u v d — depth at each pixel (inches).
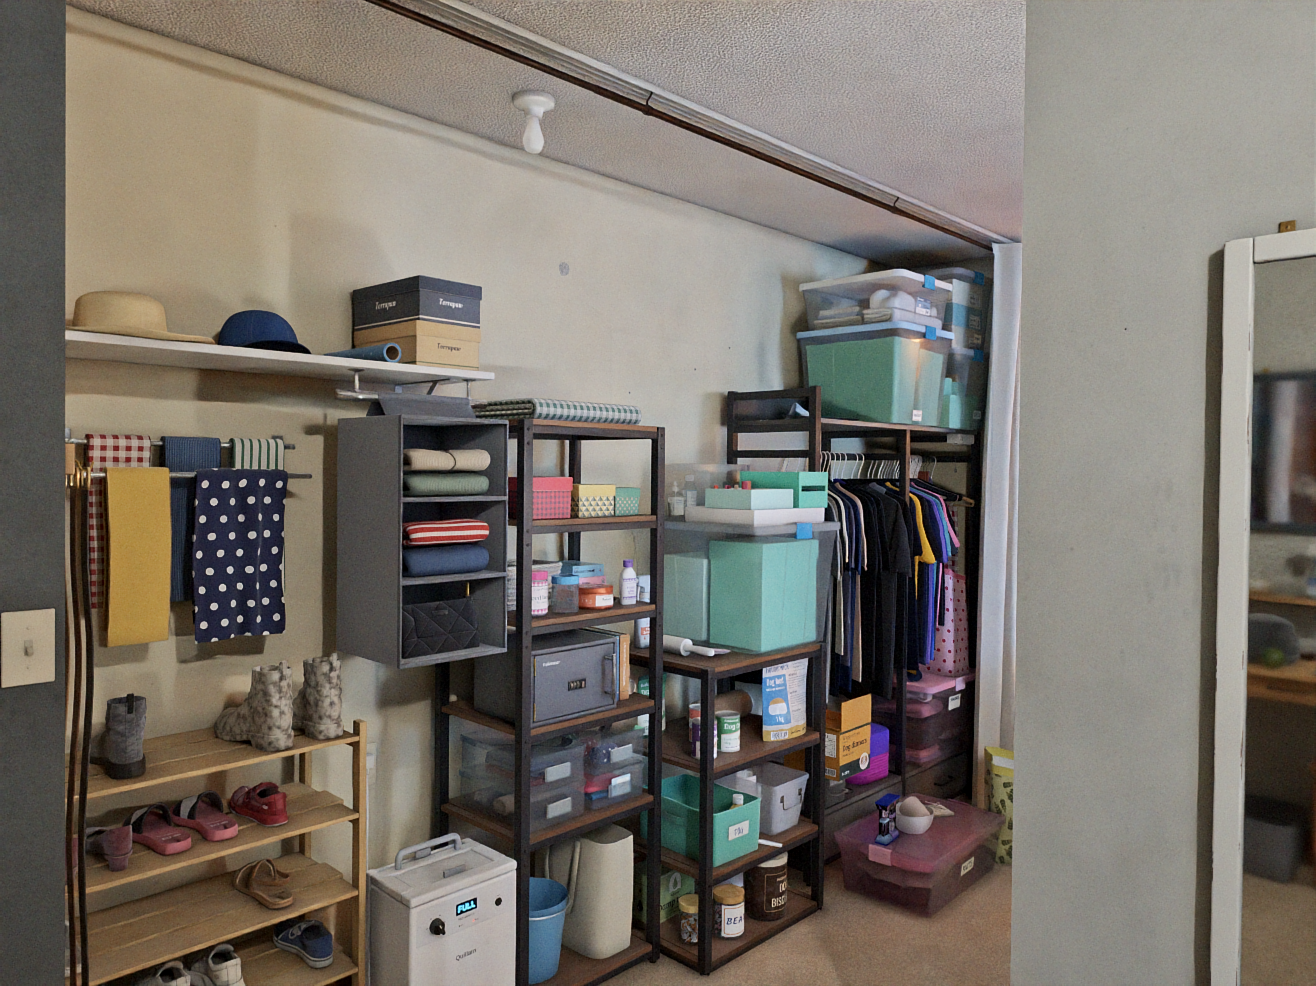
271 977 84.01
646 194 129.35
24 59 55.86
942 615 154.62
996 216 141.23
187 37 84.93
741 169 120.47
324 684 83.71
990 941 114.19
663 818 113.87
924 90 95.00
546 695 96.59
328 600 96.97
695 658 111.05
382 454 85.51
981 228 147.71
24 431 56.20
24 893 56.62
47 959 57.55
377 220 100.19
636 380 128.61
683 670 107.86
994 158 115.26
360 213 98.76
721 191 130.04
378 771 101.44
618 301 125.89
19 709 56.27
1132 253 62.21
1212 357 58.96
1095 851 63.98
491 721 97.76
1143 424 61.77
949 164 117.68
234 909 81.55
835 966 108.04
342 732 84.95
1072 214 64.90
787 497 117.32
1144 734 61.79
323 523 96.42
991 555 153.73
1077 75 64.63
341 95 97.00
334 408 97.06
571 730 98.46
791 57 87.75
